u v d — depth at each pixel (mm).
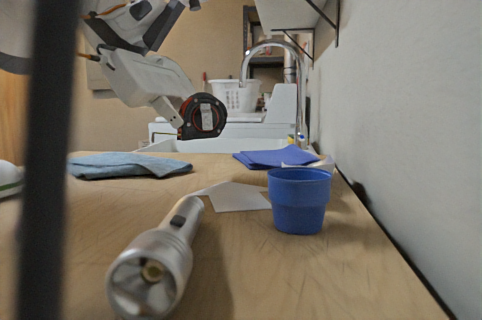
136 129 3780
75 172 567
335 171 581
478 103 201
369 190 448
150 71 463
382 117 394
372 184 433
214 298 213
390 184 361
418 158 288
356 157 529
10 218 360
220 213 372
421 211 280
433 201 258
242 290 222
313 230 311
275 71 3477
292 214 305
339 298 212
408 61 314
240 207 387
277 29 1304
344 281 232
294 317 194
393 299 211
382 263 257
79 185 498
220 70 3552
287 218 309
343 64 656
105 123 3819
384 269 248
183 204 306
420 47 287
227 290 222
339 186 482
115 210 384
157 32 482
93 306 206
